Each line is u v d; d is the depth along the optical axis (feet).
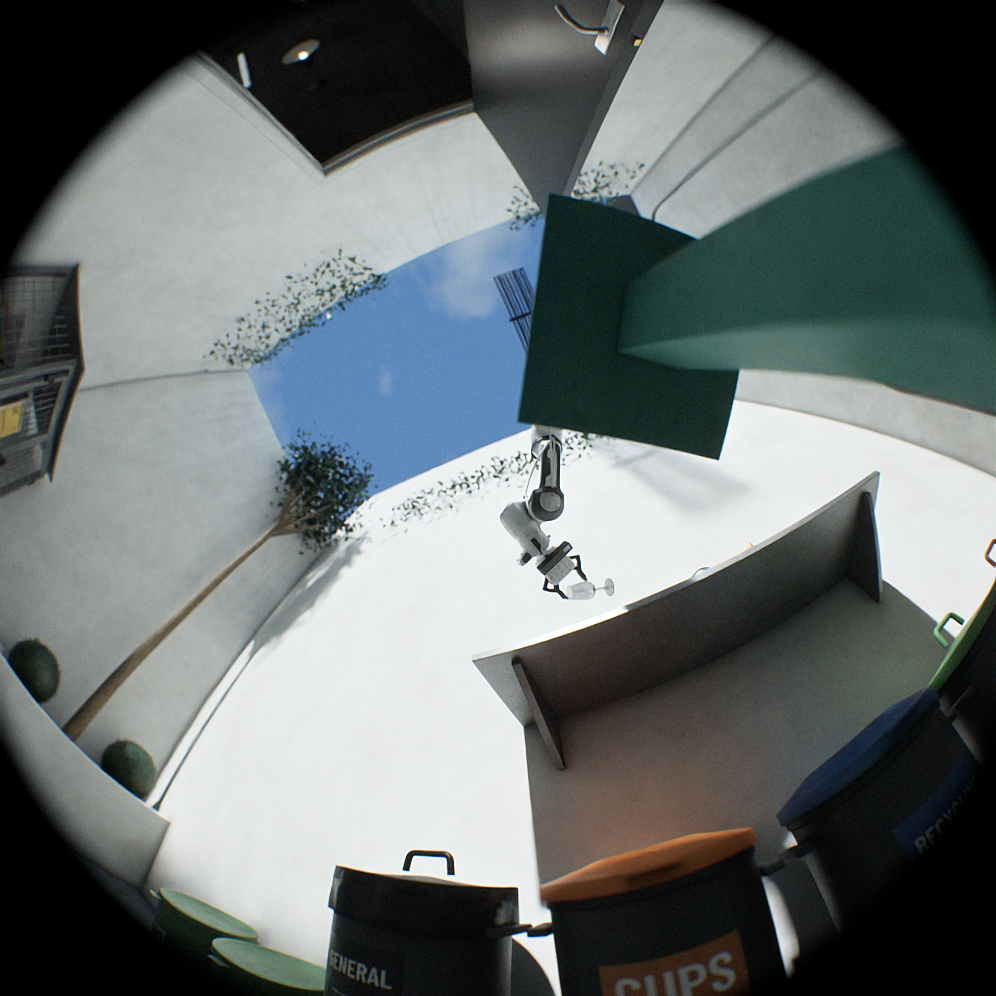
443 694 3.088
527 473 8.836
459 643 3.782
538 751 2.141
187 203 1.639
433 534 7.566
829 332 0.288
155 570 4.153
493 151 3.738
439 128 2.734
